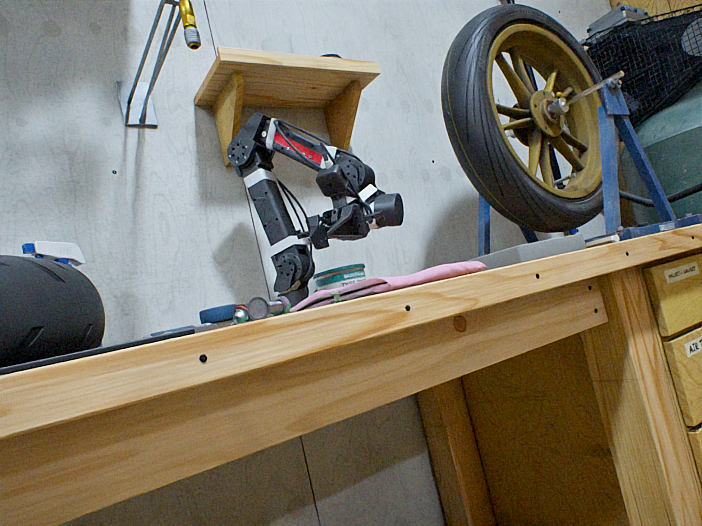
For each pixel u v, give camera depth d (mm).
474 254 1589
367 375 606
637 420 866
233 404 517
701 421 896
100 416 453
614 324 874
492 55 1191
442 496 1329
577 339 1036
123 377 401
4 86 996
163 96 1160
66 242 1001
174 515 1010
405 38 1608
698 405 899
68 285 561
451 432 1284
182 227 1126
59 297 538
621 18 1841
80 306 570
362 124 1451
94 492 440
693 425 883
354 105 1275
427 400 1321
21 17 1035
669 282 925
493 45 1201
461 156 1180
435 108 1620
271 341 471
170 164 1139
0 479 408
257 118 1034
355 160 968
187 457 484
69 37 1077
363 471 1247
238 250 1184
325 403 570
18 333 485
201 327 949
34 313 502
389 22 1584
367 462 1257
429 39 1666
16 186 974
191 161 1165
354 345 604
